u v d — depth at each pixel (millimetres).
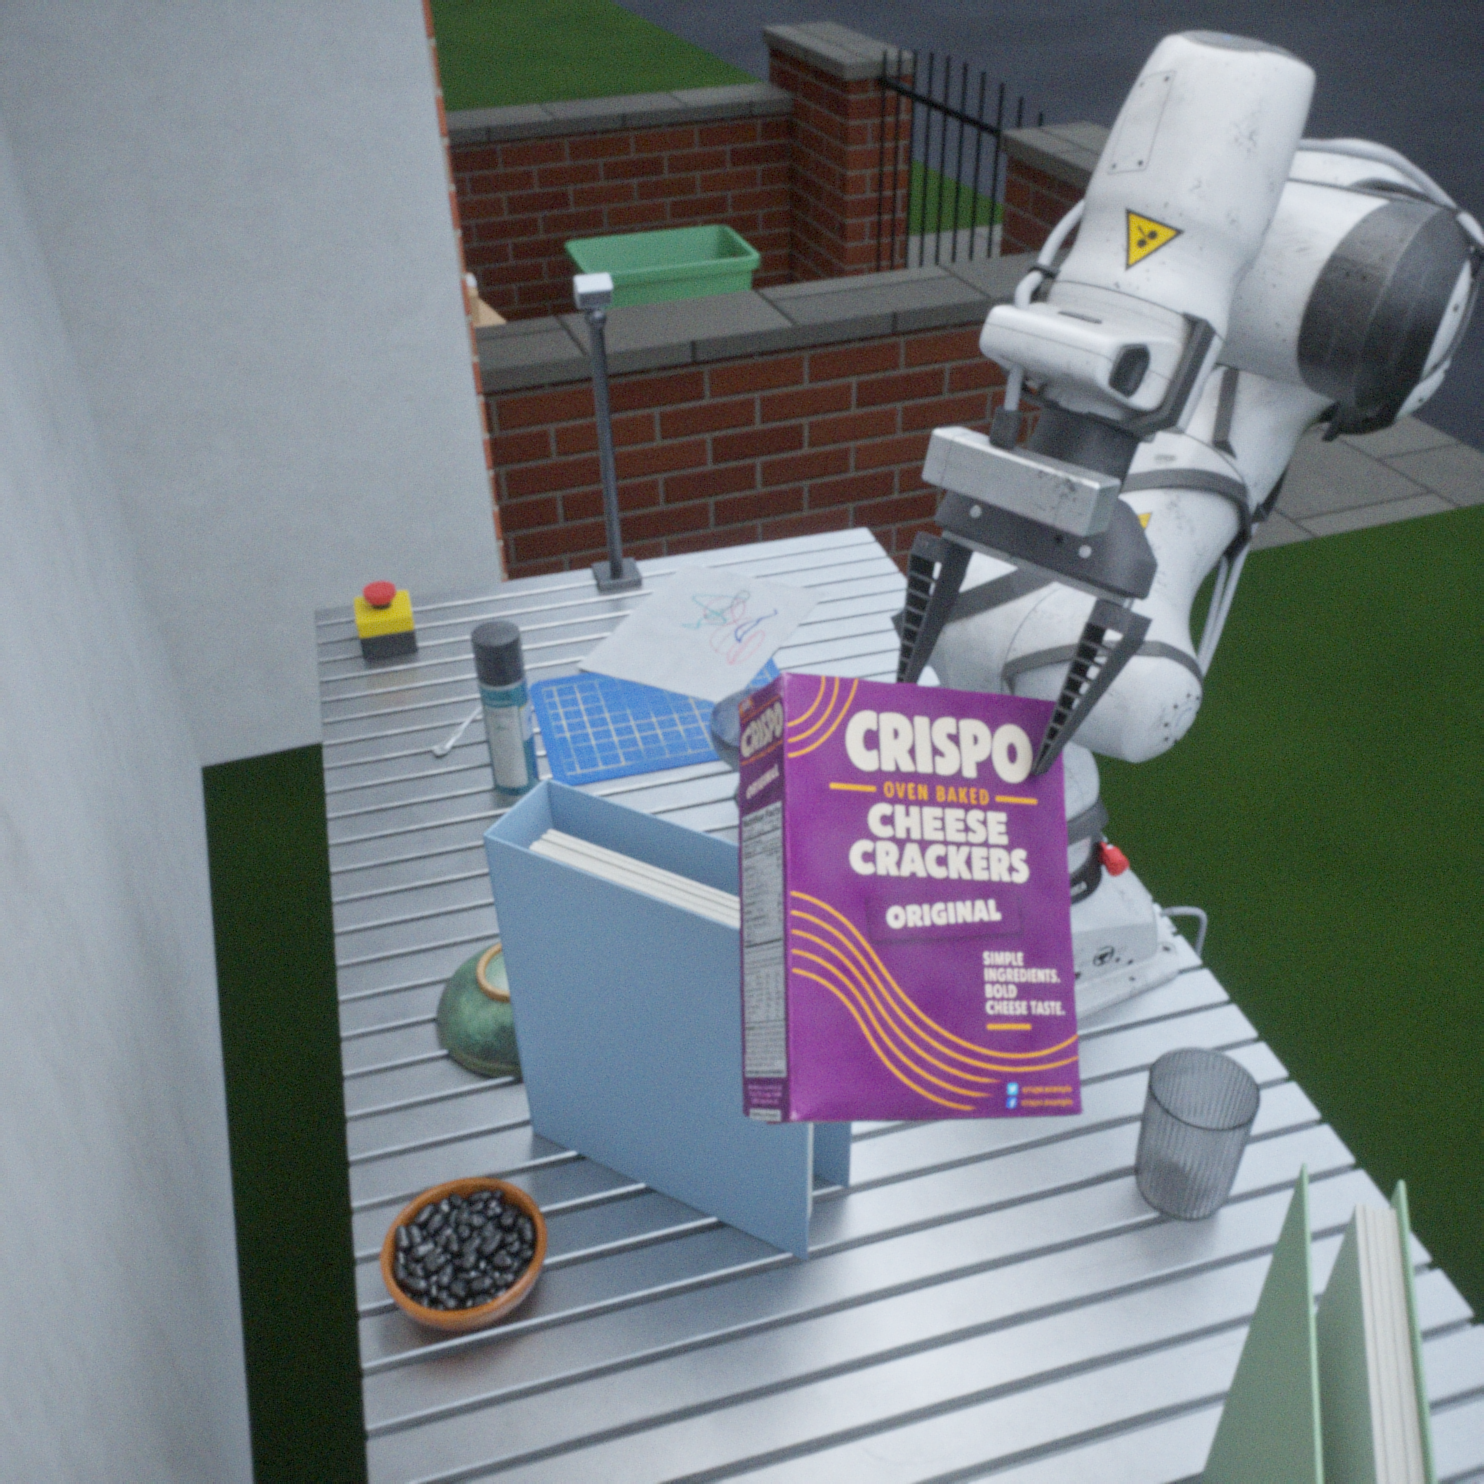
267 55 2209
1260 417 1108
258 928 2457
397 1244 1029
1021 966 694
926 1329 1011
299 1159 2054
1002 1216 1087
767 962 669
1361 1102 2104
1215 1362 987
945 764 703
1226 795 2714
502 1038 1201
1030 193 3513
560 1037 1063
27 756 1358
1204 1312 1018
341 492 2634
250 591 2679
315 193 2340
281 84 2237
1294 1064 2166
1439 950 2361
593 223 4824
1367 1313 681
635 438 2975
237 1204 1993
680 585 1904
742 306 3037
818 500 3214
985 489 664
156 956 1827
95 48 2127
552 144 4638
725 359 2947
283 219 2345
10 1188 1004
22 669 1422
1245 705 2962
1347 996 2280
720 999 941
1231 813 2669
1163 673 1023
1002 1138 1147
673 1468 933
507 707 1457
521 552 3029
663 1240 1087
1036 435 701
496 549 2807
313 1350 1809
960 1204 1097
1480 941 2377
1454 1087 2124
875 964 661
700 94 4847
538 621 1834
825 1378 995
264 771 2833
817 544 1994
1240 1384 830
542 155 4646
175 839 2248
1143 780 2757
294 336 2453
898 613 1166
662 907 920
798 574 1924
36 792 1361
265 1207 1988
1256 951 2367
